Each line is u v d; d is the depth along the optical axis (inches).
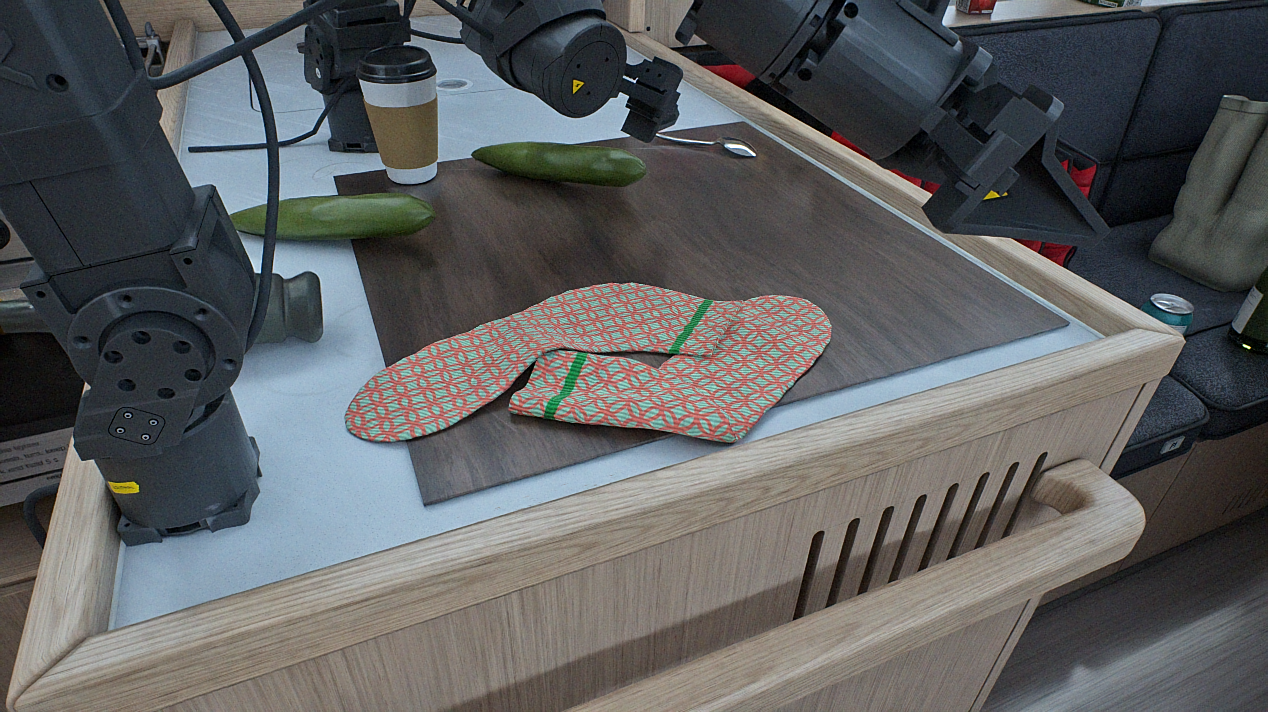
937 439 16.44
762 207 25.63
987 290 21.36
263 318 13.51
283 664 12.25
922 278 21.86
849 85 11.97
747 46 12.05
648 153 29.52
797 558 17.11
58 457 36.61
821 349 18.68
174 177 11.62
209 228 12.05
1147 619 54.05
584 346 18.31
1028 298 21.04
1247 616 54.38
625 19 43.03
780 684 14.66
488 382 17.18
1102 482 19.06
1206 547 59.50
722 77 36.43
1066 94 56.72
